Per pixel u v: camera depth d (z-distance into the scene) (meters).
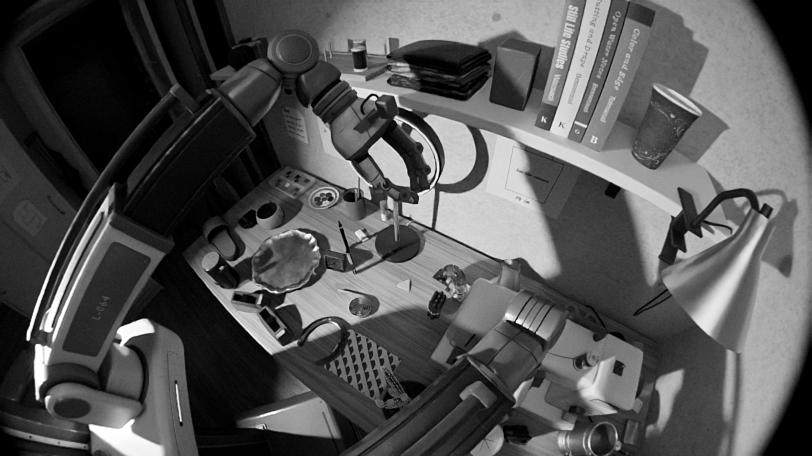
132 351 0.323
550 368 0.374
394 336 0.701
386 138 0.371
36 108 0.682
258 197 1.081
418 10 0.427
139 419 0.264
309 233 0.940
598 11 0.174
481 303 0.451
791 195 0.139
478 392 0.175
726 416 0.205
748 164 0.202
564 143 0.302
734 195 0.133
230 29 0.727
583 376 0.349
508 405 0.196
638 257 0.497
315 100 0.299
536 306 0.266
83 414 0.171
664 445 0.332
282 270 0.831
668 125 0.212
